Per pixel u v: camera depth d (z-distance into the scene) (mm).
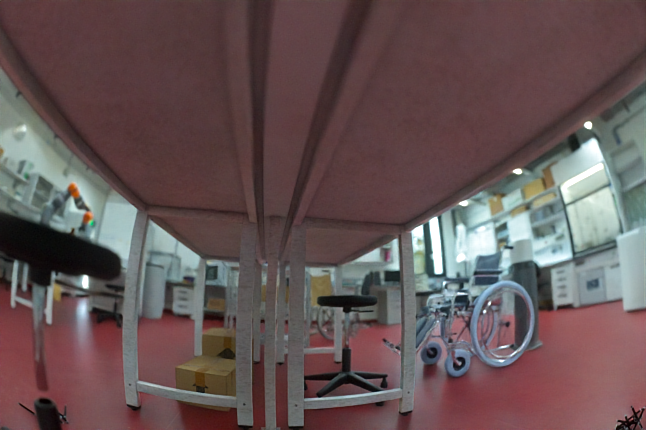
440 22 254
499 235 5572
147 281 3632
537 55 254
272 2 235
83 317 2045
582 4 129
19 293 1717
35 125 2344
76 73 264
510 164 548
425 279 6052
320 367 1830
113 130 448
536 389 764
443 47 295
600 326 1271
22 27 111
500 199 5517
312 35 289
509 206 5203
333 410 993
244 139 475
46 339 907
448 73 342
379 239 1396
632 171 2089
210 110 440
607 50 168
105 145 496
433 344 1752
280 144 547
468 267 6605
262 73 364
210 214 972
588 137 3011
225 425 746
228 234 1341
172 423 653
